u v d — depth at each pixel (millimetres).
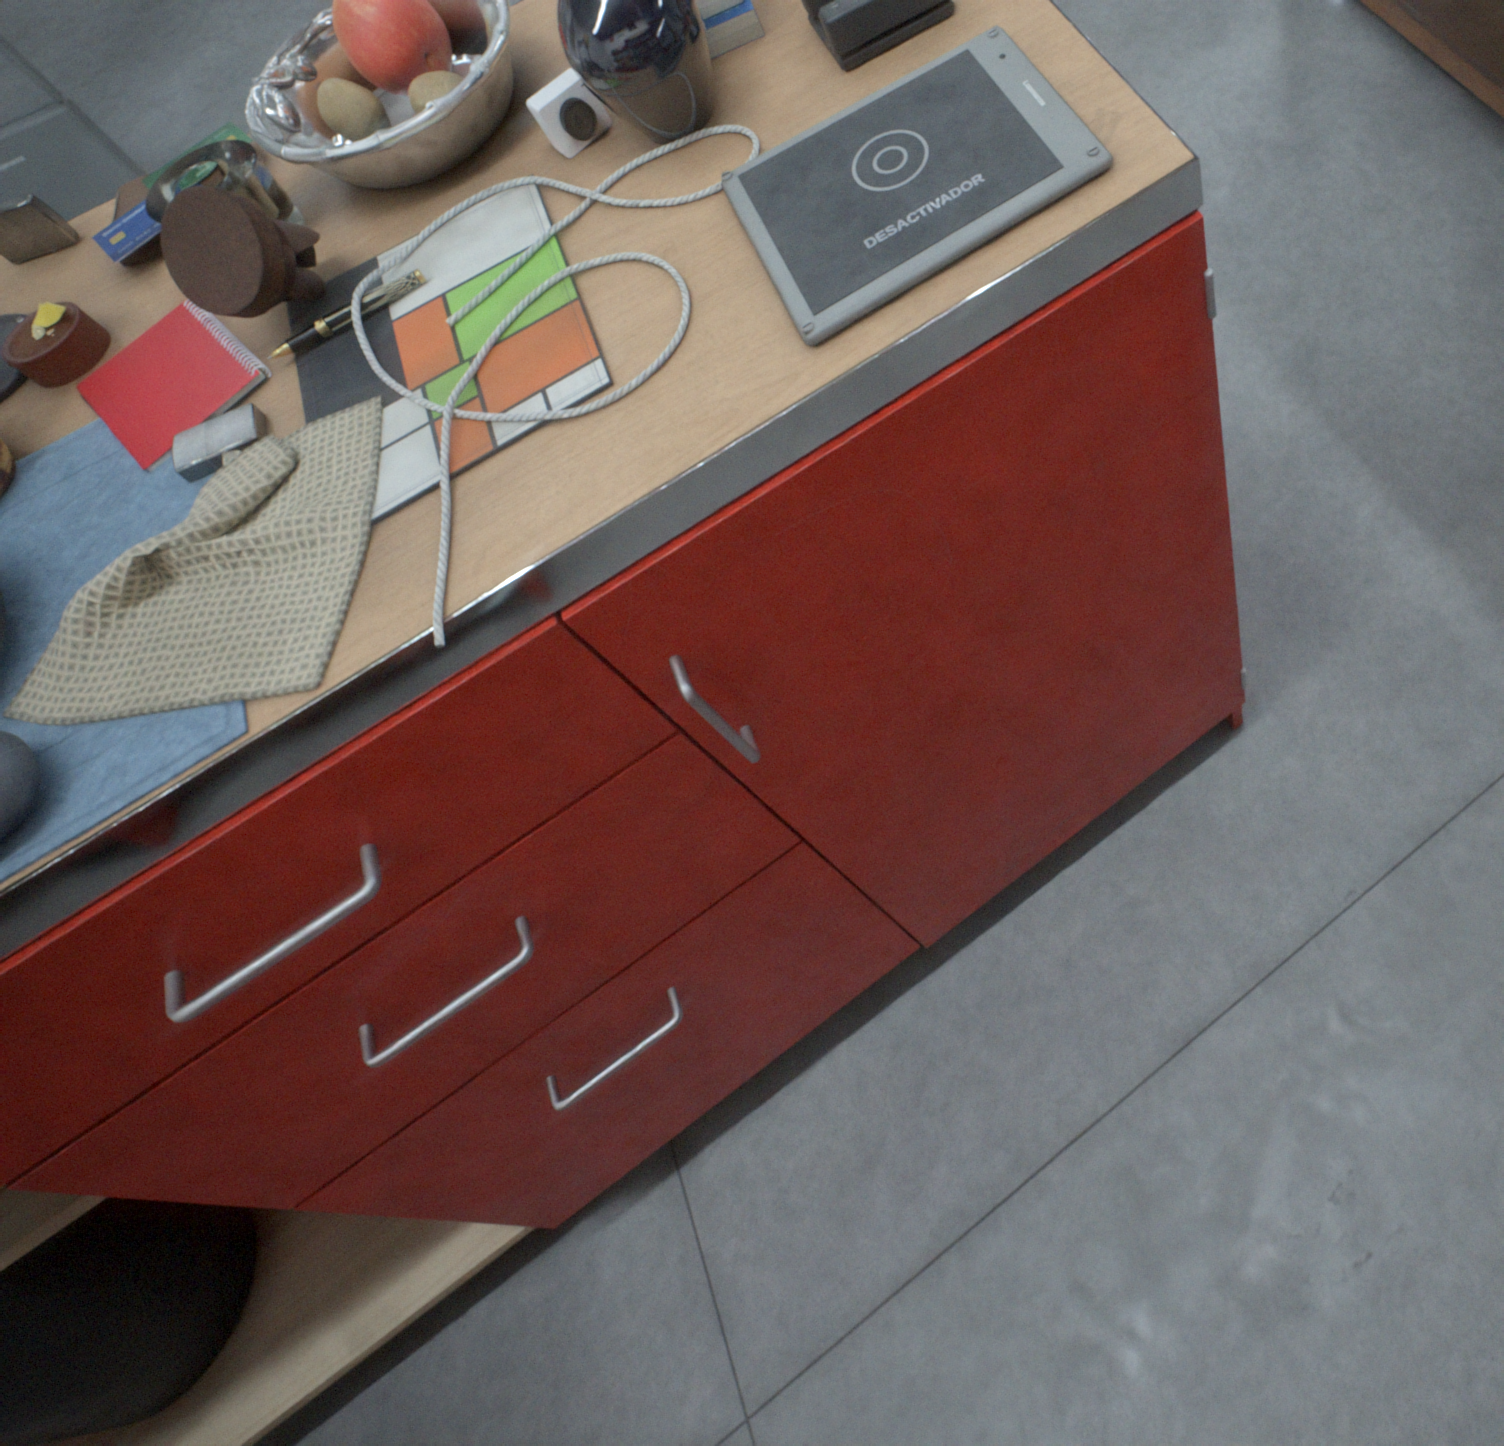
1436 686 1545
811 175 775
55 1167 711
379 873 689
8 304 823
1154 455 952
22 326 769
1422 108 2159
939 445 779
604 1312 1270
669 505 675
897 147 779
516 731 711
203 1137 777
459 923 796
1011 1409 1181
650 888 912
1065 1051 1357
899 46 863
